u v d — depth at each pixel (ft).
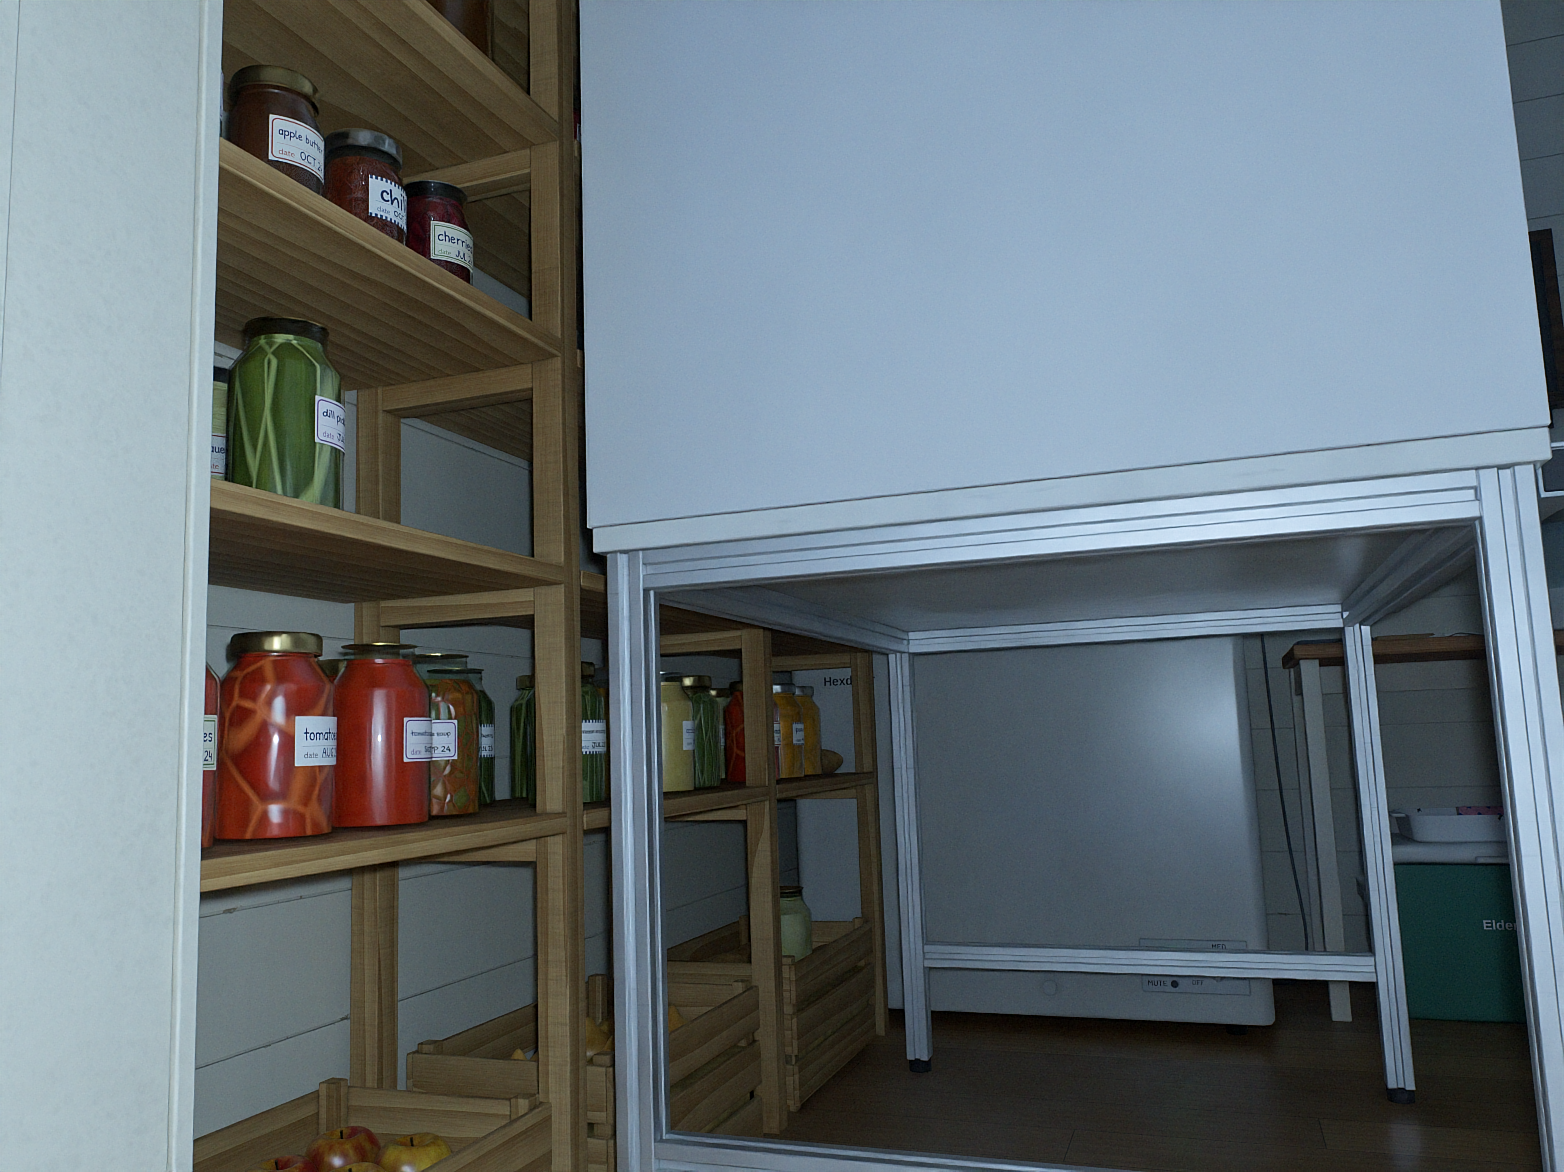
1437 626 9.032
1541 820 2.940
